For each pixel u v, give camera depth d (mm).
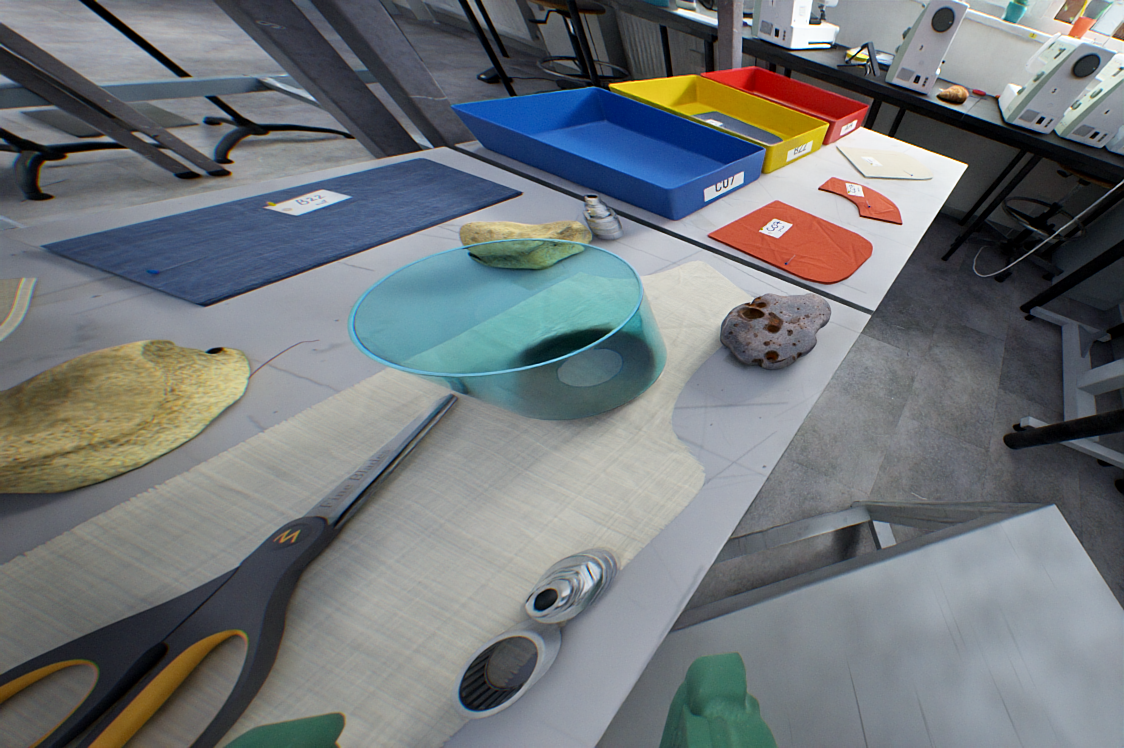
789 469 888
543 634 160
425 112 410
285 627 155
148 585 154
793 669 236
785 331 299
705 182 415
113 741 123
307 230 293
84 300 226
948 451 1022
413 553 179
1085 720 250
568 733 152
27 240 243
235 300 246
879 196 579
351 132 402
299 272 270
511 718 152
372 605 164
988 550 315
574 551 193
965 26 1408
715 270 374
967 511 434
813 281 397
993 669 259
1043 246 2065
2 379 191
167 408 187
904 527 853
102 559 156
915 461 978
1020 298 1667
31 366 197
